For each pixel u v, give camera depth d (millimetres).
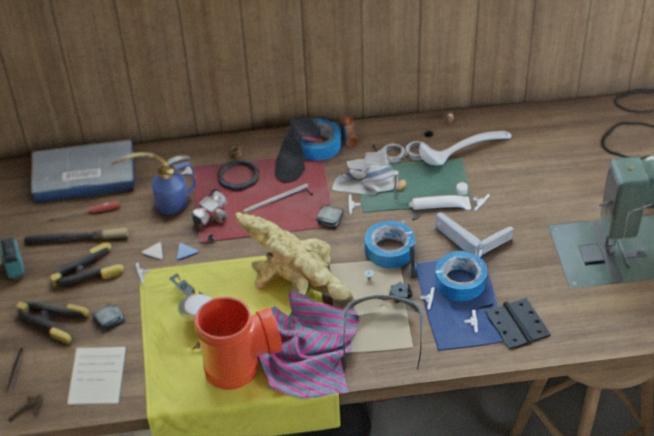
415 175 2919
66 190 2827
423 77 2989
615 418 3510
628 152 2990
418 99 3043
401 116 3044
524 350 2614
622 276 2747
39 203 2840
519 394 3551
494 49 2956
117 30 2714
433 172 2926
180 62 2819
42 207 2832
